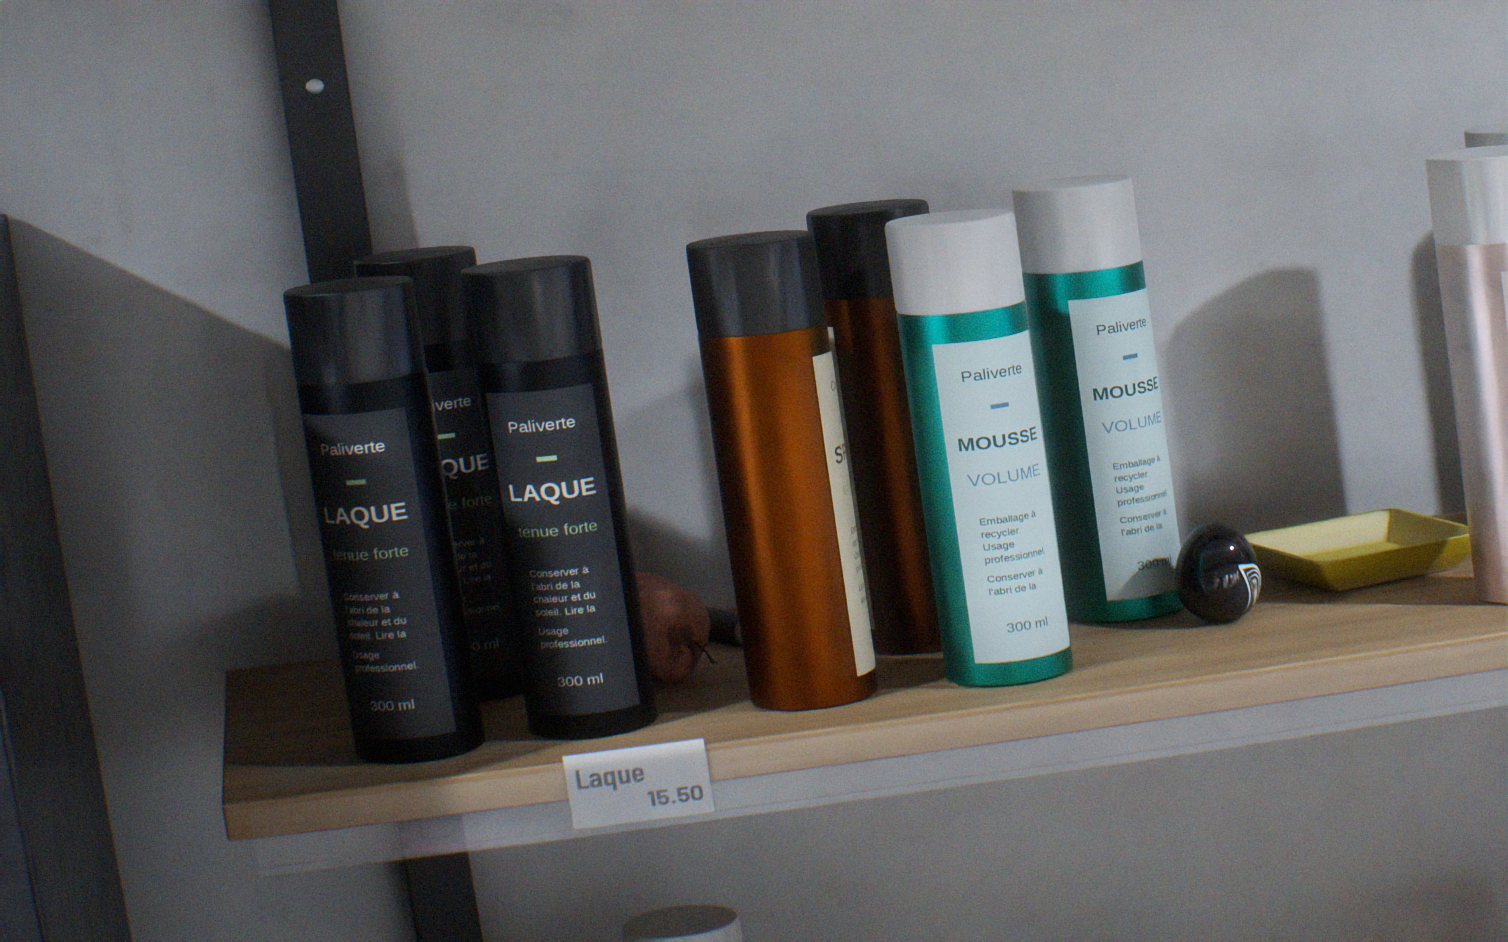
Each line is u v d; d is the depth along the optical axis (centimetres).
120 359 167.0
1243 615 158.4
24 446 155.4
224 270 167.8
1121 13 175.4
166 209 167.3
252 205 168.0
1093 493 159.0
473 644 154.9
